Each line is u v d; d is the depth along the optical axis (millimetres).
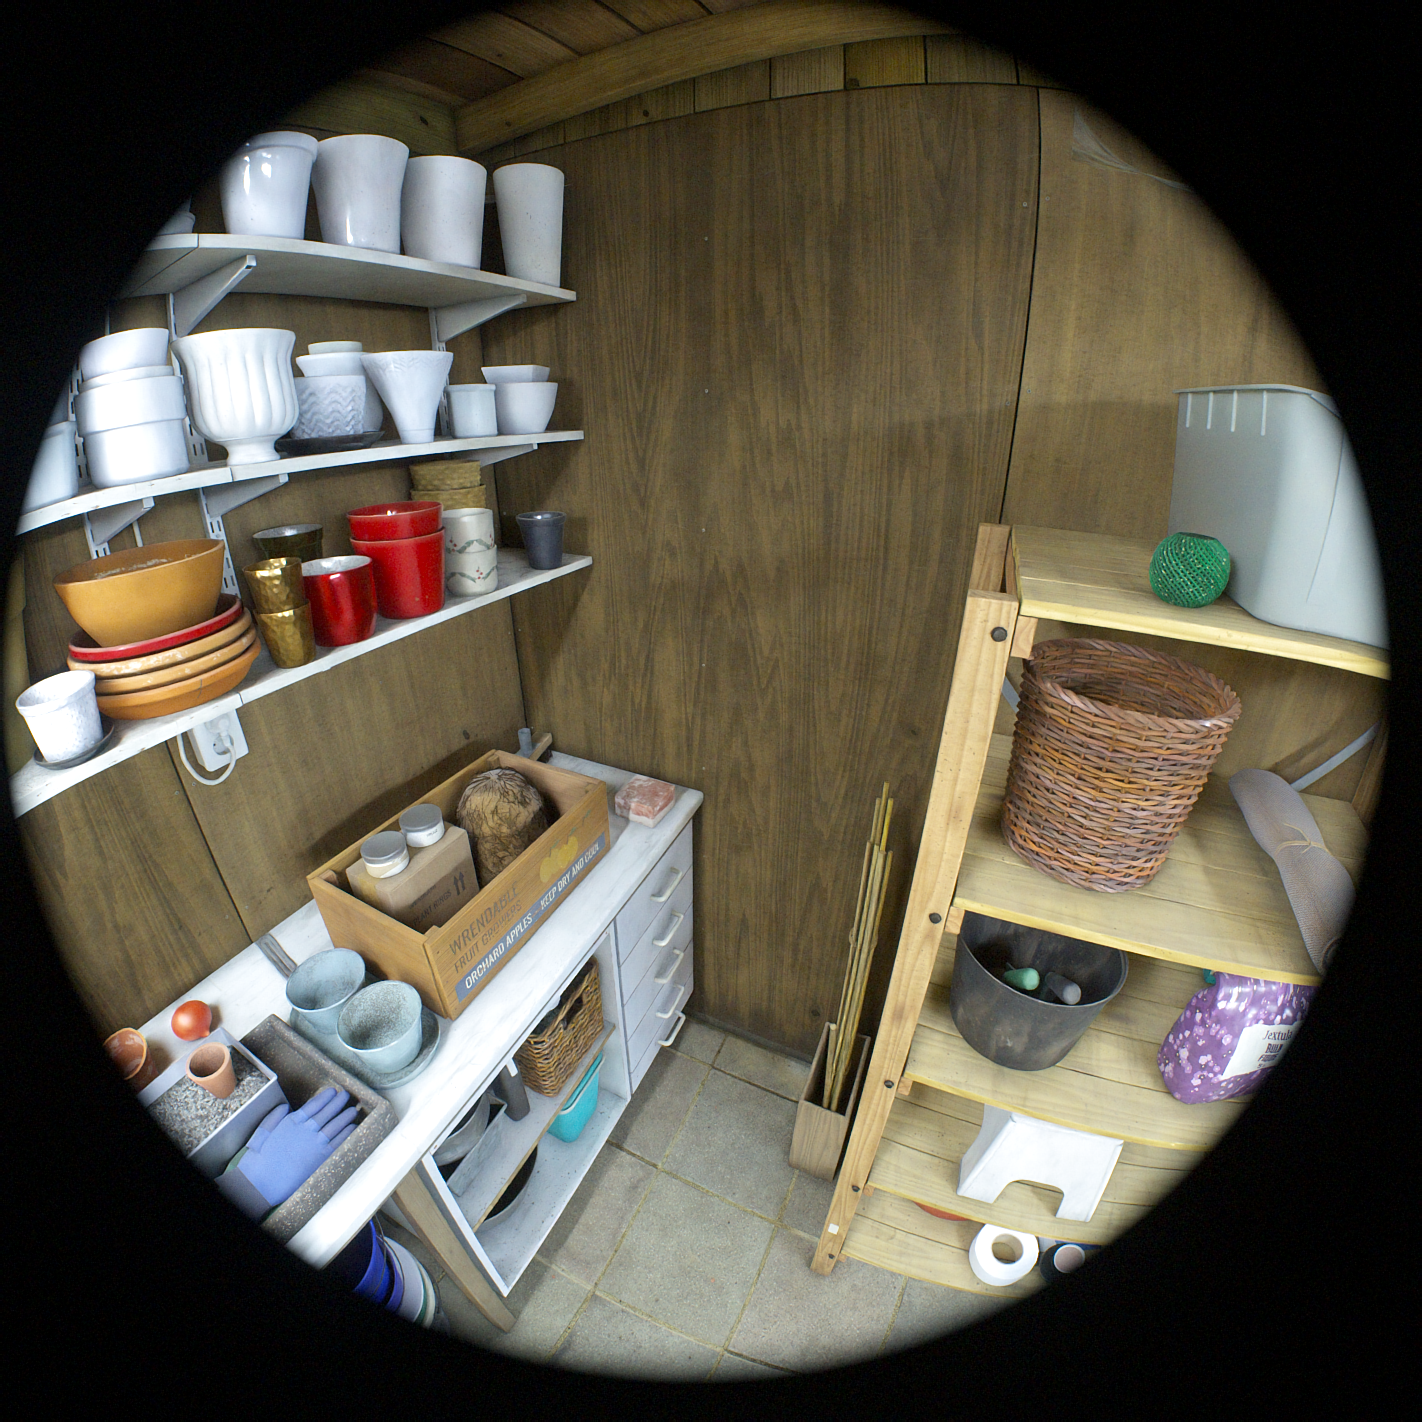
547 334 1325
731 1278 1309
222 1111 713
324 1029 932
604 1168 1569
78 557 756
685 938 1780
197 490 902
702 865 1728
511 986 1064
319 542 1028
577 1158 1435
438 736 1516
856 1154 1046
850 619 1269
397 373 901
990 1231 1188
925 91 856
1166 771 653
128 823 880
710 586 1384
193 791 981
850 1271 1311
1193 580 556
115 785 855
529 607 1650
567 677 1685
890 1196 1333
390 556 979
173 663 686
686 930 1776
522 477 1500
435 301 1169
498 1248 1222
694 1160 1593
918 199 934
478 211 958
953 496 1096
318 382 801
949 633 1191
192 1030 876
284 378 726
